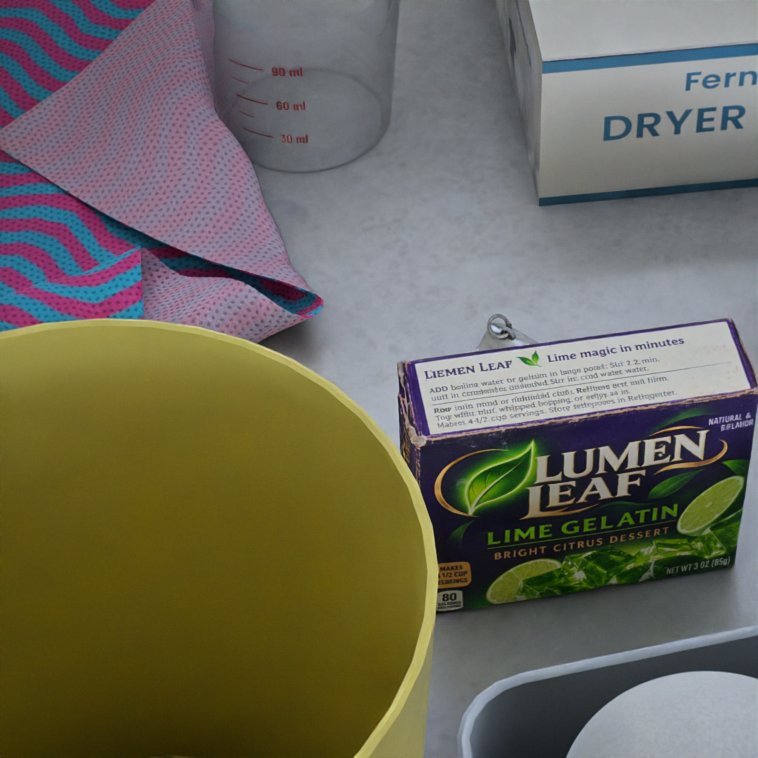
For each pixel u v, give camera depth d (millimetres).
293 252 679
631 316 656
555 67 649
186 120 689
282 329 643
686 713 474
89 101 722
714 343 548
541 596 584
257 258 658
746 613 581
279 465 464
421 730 416
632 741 474
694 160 682
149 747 548
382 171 703
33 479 477
